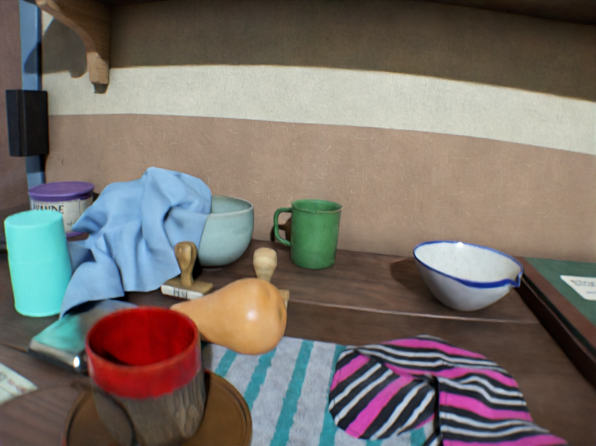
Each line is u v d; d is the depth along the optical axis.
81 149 0.677
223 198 0.553
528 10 0.464
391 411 0.252
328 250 0.530
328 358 0.326
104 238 0.426
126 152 0.660
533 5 0.441
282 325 0.316
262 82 0.591
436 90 0.549
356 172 0.600
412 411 0.253
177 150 0.642
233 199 0.549
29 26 0.632
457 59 0.532
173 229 0.457
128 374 0.171
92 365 0.176
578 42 0.488
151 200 0.441
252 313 0.294
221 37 0.583
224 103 0.609
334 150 0.598
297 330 0.376
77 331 0.294
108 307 0.342
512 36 0.507
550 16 0.469
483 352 0.342
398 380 0.291
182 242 0.408
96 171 0.681
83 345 0.277
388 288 0.485
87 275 0.363
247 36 0.576
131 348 0.233
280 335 0.311
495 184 0.566
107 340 0.215
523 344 0.353
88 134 0.666
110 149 0.665
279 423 0.244
